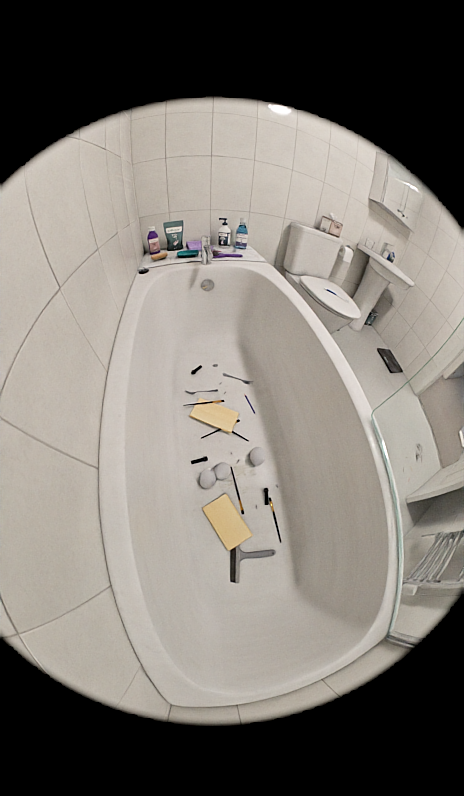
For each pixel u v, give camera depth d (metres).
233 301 0.916
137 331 0.540
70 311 0.266
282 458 0.774
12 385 0.138
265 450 0.796
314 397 0.605
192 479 0.734
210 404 0.880
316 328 0.548
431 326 0.753
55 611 0.079
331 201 0.553
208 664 0.183
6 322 0.113
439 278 0.423
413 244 0.499
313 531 0.582
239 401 0.901
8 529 0.087
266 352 0.909
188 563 0.544
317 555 0.523
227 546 0.600
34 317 0.168
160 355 0.825
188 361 0.998
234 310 0.955
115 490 0.319
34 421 0.179
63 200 0.114
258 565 0.576
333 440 0.520
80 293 0.293
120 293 0.550
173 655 0.160
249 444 0.808
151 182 0.475
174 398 0.887
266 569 0.565
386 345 1.420
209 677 0.129
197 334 1.022
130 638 0.164
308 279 0.938
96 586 0.191
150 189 0.518
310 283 0.911
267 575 0.551
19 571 0.070
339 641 0.155
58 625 0.064
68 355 0.273
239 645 0.283
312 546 0.562
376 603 0.177
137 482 0.386
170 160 0.355
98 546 0.255
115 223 0.397
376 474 0.343
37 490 0.159
